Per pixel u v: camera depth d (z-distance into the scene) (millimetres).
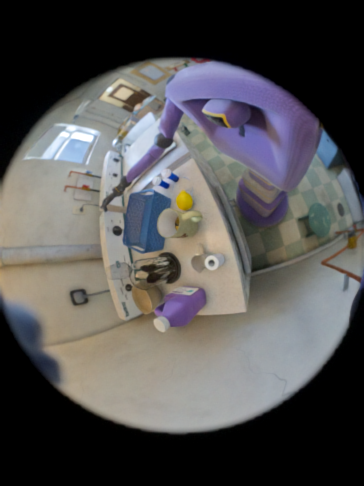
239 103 79
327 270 264
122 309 533
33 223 315
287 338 164
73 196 614
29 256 241
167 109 221
